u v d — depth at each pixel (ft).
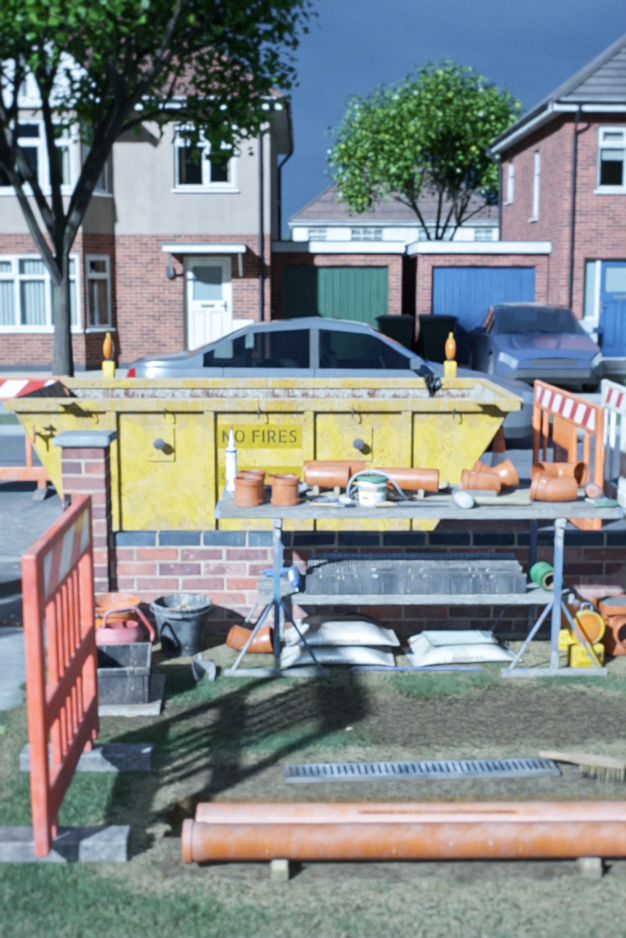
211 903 11.064
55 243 47.845
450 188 159.539
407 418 24.775
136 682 16.075
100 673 15.971
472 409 24.721
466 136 144.012
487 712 16.055
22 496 32.114
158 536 19.244
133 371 40.799
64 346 48.794
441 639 18.266
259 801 13.399
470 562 18.310
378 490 17.099
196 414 24.845
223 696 16.586
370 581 17.466
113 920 10.768
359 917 10.805
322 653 17.856
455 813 11.967
